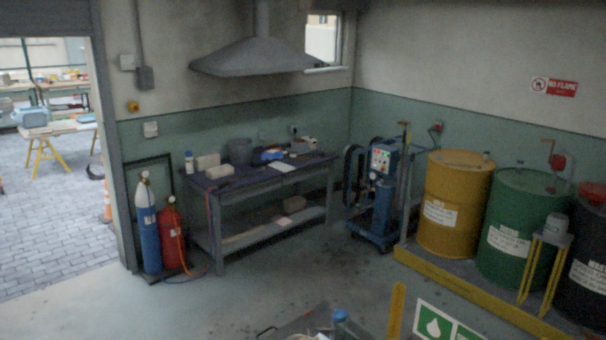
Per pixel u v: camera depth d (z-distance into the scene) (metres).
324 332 2.192
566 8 3.113
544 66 3.318
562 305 3.004
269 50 3.379
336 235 4.278
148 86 3.159
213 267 3.688
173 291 3.361
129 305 3.189
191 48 3.400
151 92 3.280
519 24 3.386
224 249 3.650
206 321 3.053
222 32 3.549
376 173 4.063
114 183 3.294
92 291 3.329
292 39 4.096
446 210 3.541
